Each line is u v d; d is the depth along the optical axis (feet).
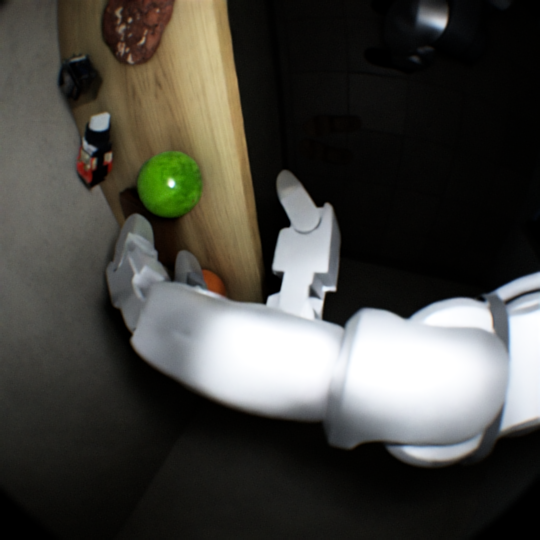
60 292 0.813
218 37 0.336
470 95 1.536
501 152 1.700
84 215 0.901
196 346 0.203
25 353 0.578
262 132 2.517
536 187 1.510
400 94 2.074
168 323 0.225
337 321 3.047
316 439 1.865
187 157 0.532
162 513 1.056
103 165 0.713
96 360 1.032
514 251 2.037
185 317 0.223
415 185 2.776
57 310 0.795
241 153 0.552
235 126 0.497
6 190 0.468
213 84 0.422
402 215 3.183
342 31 1.805
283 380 0.186
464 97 1.609
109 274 0.354
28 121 0.466
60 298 0.813
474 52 0.357
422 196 2.820
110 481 0.888
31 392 0.552
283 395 0.182
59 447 0.589
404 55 0.991
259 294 0.924
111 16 0.271
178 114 0.511
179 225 0.842
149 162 0.493
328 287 0.344
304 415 0.177
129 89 0.497
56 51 0.407
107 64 0.446
